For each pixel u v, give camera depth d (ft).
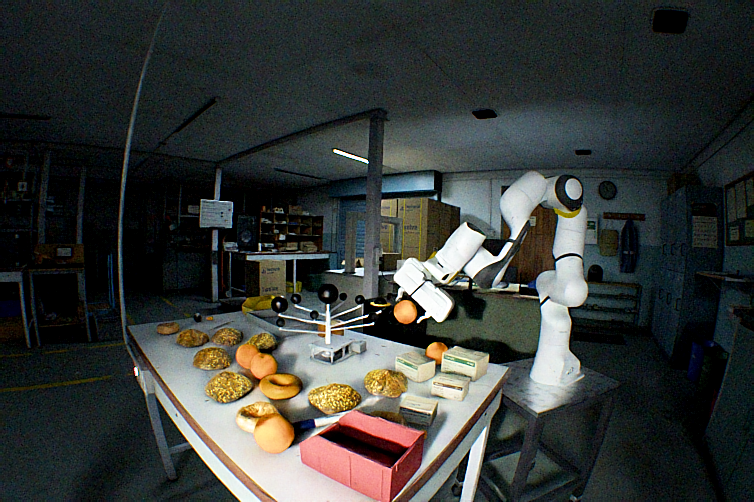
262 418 1.510
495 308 7.399
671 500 2.374
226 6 3.806
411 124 10.053
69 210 15.725
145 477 3.065
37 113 5.089
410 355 2.774
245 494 1.358
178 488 3.115
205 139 11.076
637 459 3.653
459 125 9.814
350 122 9.432
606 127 7.916
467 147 12.212
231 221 16.084
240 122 9.594
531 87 6.541
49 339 6.394
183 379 2.142
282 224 20.017
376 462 1.175
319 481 1.287
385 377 2.374
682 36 2.916
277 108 8.647
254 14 4.178
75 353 6.204
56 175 12.936
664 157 9.065
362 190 19.554
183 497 2.973
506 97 7.323
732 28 1.937
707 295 6.339
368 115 9.011
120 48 4.053
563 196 2.893
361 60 6.066
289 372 2.606
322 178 20.208
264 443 1.400
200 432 1.556
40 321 6.011
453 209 15.516
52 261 7.155
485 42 5.024
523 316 6.988
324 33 5.001
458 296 7.972
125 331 3.128
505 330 7.243
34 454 2.127
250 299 4.589
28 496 1.315
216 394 1.929
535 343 6.799
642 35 3.434
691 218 6.693
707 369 4.860
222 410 1.818
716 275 5.155
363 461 1.205
